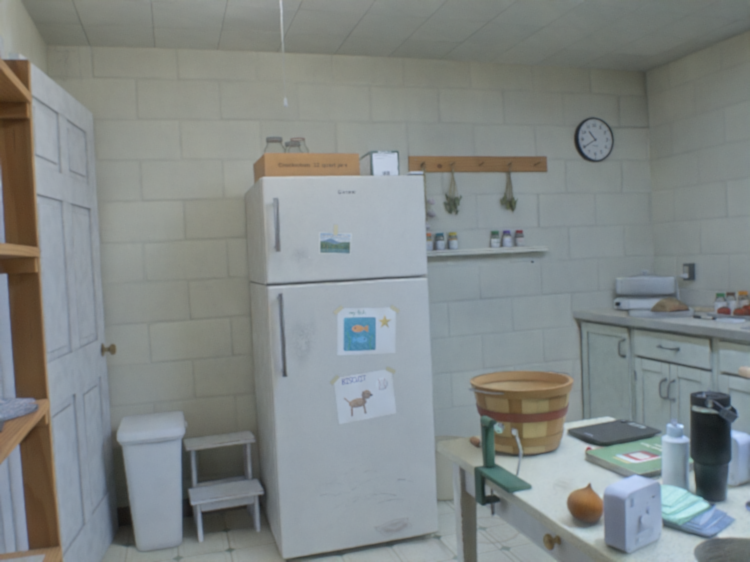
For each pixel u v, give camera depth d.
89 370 2.828
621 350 3.586
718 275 3.624
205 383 3.330
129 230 3.209
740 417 2.817
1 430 1.012
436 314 3.694
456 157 3.695
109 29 2.927
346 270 2.767
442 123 3.687
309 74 3.457
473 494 1.791
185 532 3.121
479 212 3.760
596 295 4.003
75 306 2.676
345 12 2.884
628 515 1.136
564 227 3.930
